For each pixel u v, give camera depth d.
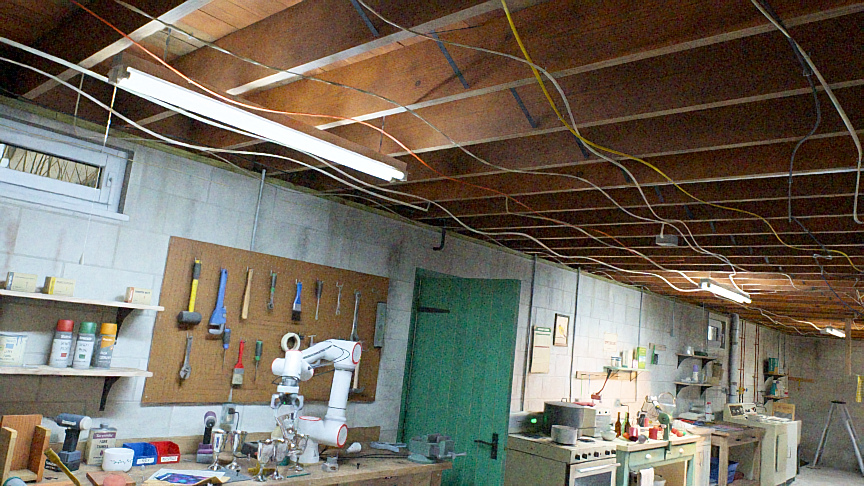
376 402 4.131
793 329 11.284
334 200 3.913
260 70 2.126
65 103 2.883
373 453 3.676
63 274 2.754
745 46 1.860
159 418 3.058
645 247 4.530
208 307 3.232
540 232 4.637
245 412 3.410
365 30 1.770
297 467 3.057
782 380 12.007
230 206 3.365
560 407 5.189
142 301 2.889
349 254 3.982
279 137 2.335
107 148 2.967
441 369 4.176
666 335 7.804
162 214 3.088
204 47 2.454
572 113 2.223
